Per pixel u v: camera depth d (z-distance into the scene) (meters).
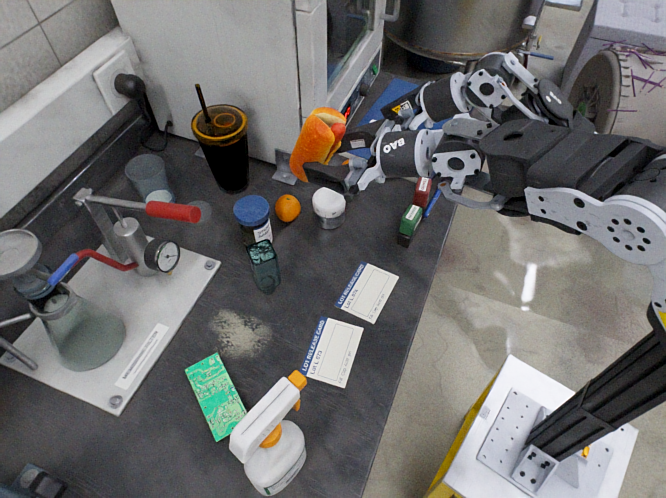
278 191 0.948
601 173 0.385
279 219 0.904
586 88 2.129
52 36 0.771
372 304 0.792
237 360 0.732
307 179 0.619
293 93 0.812
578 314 1.811
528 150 0.427
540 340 1.744
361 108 1.110
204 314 0.779
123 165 0.986
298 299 0.798
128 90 0.833
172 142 1.031
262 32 0.742
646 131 1.887
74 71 0.790
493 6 1.610
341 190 0.575
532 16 1.711
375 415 0.684
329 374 0.718
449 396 1.614
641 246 0.356
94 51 0.826
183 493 0.622
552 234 2.044
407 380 1.646
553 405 1.126
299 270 0.834
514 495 1.011
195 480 0.631
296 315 0.780
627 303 1.843
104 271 0.816
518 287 1.880
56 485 0.552
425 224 0.901
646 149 0.391
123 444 0.657
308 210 0.918
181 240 0.870
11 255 0.552
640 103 1.856
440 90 0.664
